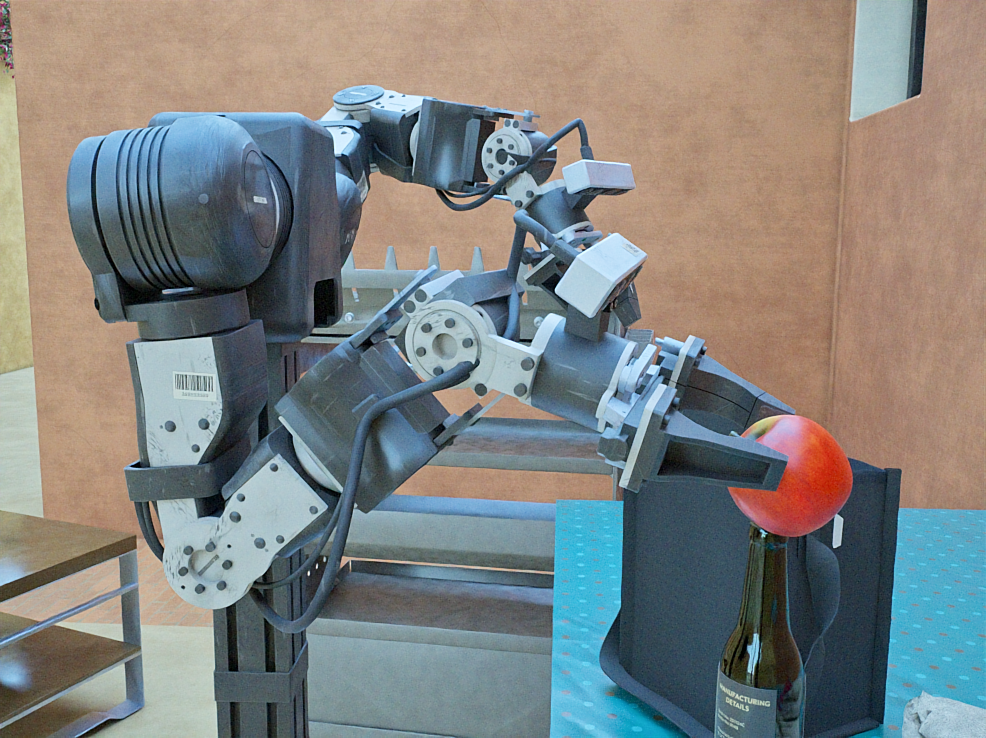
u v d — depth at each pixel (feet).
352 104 3.300
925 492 8.064
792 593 2.510
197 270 1.782
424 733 6.147
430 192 10.866
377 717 6.195
